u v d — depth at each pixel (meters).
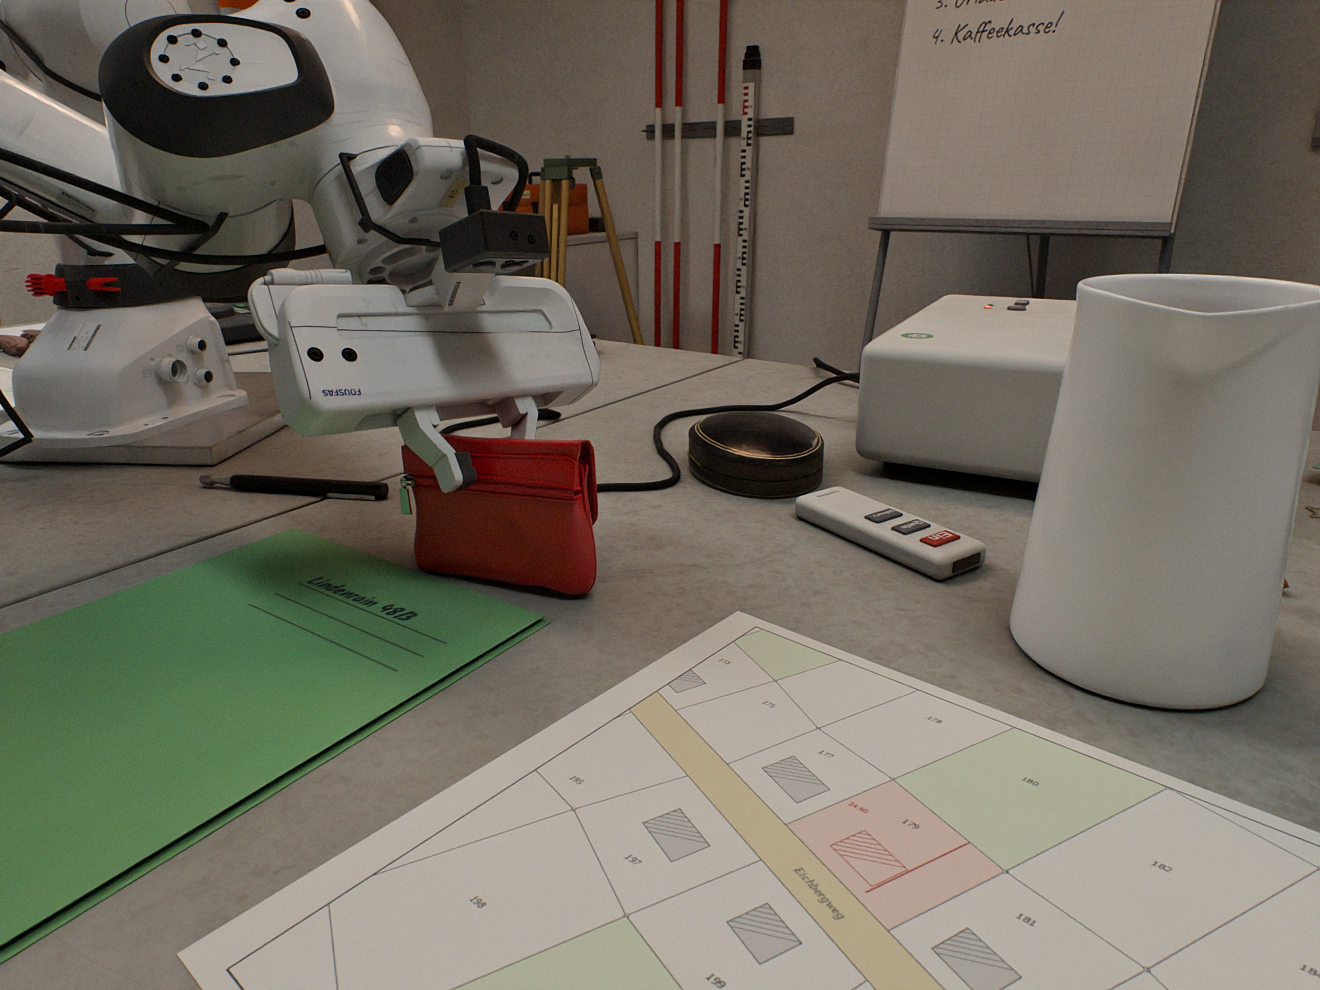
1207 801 0.333
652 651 0.443
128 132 0.446
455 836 0.321
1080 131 1.994
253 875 0.305
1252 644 0.380
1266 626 0.382
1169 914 0.283
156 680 0.418
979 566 0.531
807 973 0.264
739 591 0.504
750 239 3.083
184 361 0.796
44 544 0.585
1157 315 0.343
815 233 2.979
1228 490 0.355
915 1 2.168
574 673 0.425
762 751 0.365
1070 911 0.285
